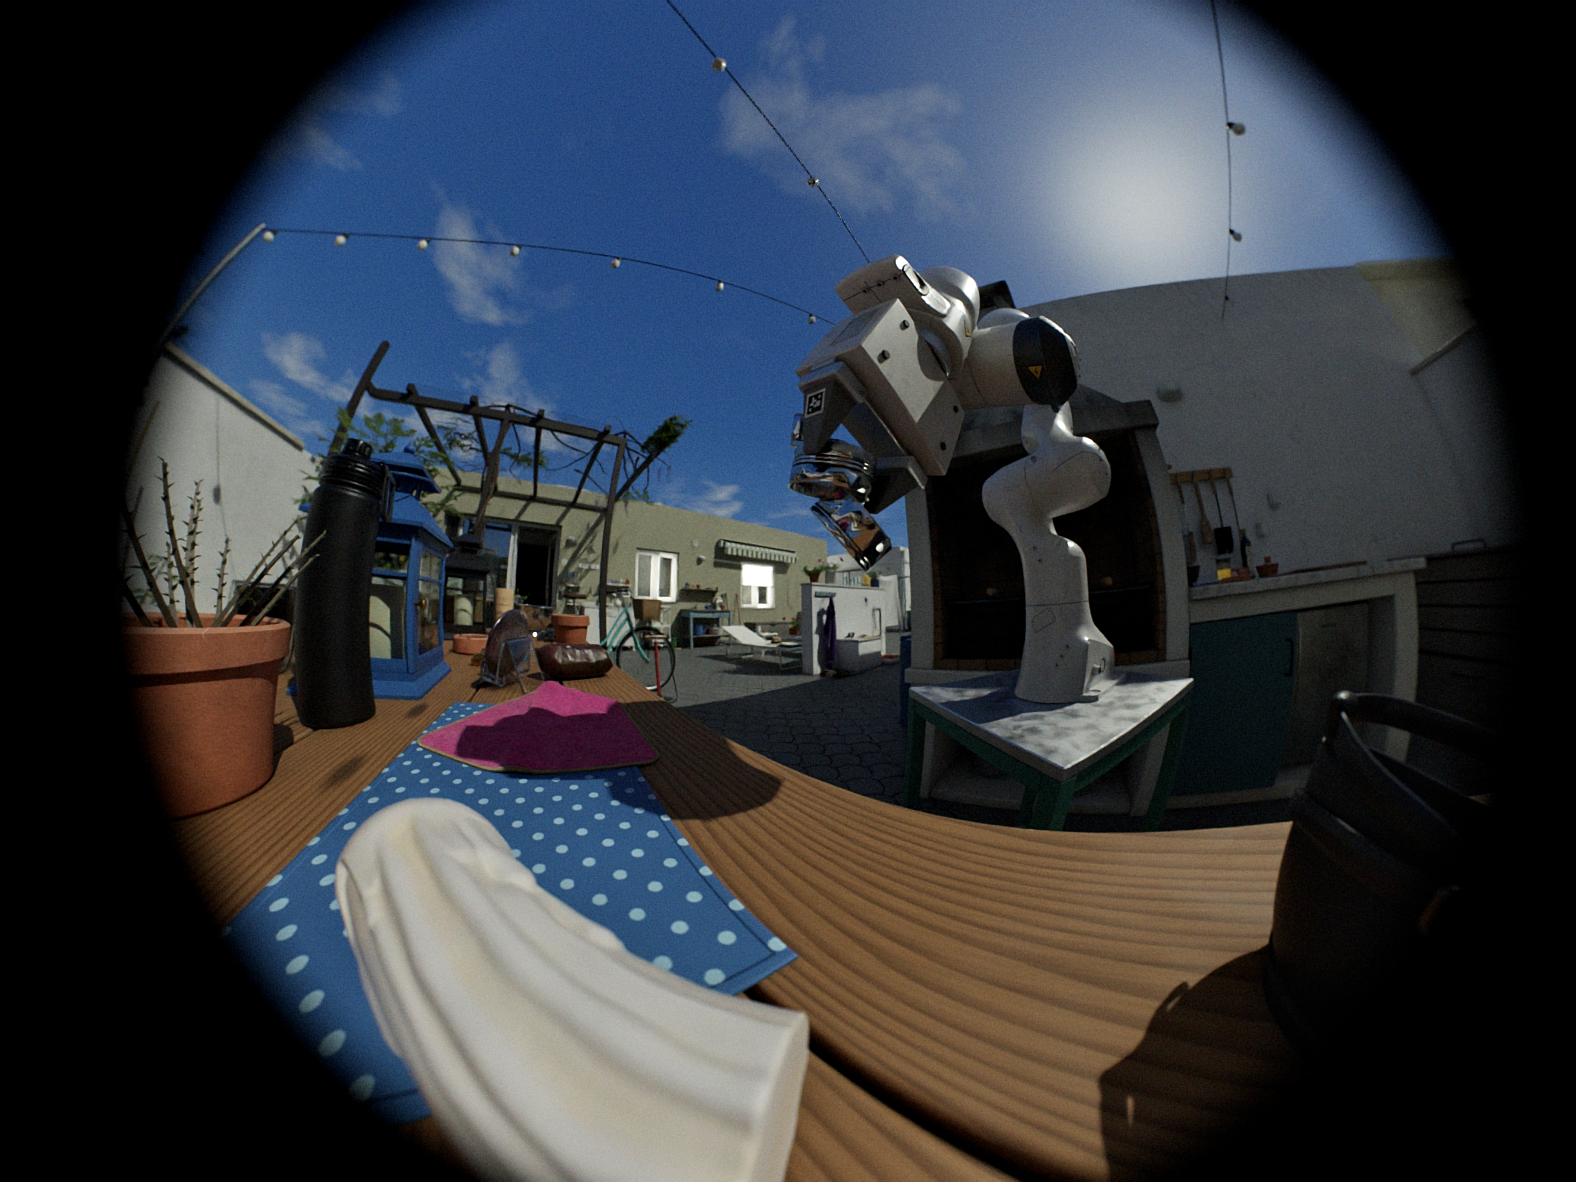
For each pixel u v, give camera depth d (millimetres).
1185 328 674
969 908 64
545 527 4608
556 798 108
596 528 5408
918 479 218
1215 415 678
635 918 52
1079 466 323
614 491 3114
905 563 11341
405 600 132
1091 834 78
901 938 56
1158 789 221
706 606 7180
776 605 9152
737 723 2187
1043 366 203
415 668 135
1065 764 184
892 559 11374
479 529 1816
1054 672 352
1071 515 1337
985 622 1126
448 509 1348
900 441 209
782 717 2384
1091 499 337
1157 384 930
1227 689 390
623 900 58
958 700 438
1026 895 60
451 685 194
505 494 3754
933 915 65
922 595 1251
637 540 6155
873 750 1716
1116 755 191
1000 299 1252
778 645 4618
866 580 7799
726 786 178
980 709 381
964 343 200
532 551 7744
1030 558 412
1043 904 52
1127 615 752
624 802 130
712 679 3664
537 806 93
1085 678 320
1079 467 323
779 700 2892
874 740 1874
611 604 5559
